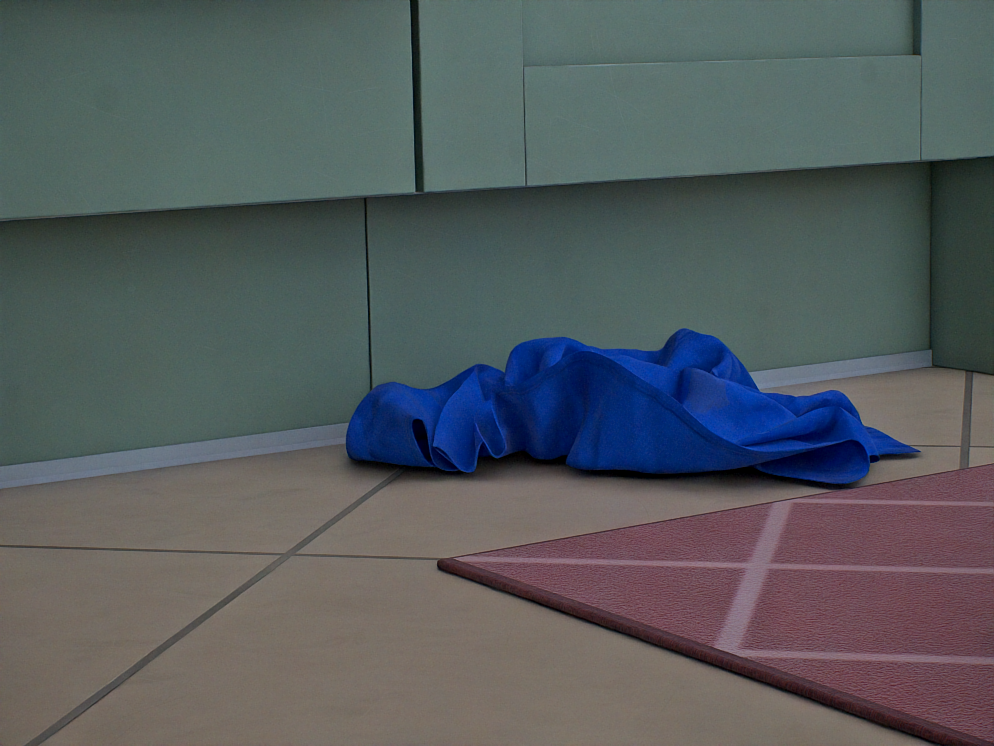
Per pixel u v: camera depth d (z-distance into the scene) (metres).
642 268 1.418
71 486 1.199
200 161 1.171
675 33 1.341
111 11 1.135
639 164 1.327
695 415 1.196
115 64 1.139
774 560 0.971
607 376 1.181
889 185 1.525
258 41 1.181
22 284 1.193
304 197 1.207
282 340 1.283
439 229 1.332
